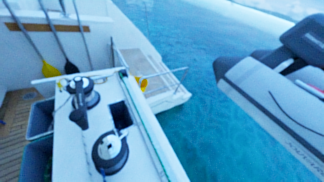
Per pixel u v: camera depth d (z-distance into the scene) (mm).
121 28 2296
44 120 657
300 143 677
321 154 618
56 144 475
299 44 962
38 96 1353
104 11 1948
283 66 899
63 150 467
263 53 1596
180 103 2732
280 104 739
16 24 961
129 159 500
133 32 2480
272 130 806
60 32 1165
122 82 779
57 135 498
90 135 529
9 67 1156
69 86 522
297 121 683
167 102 2045
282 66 903
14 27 967
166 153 528
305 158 689
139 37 2641
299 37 954
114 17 2089
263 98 797
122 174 459
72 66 1450
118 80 822
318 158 630
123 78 779
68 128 528
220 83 1056
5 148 970
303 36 934
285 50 1100
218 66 1096
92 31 1311
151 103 1655
